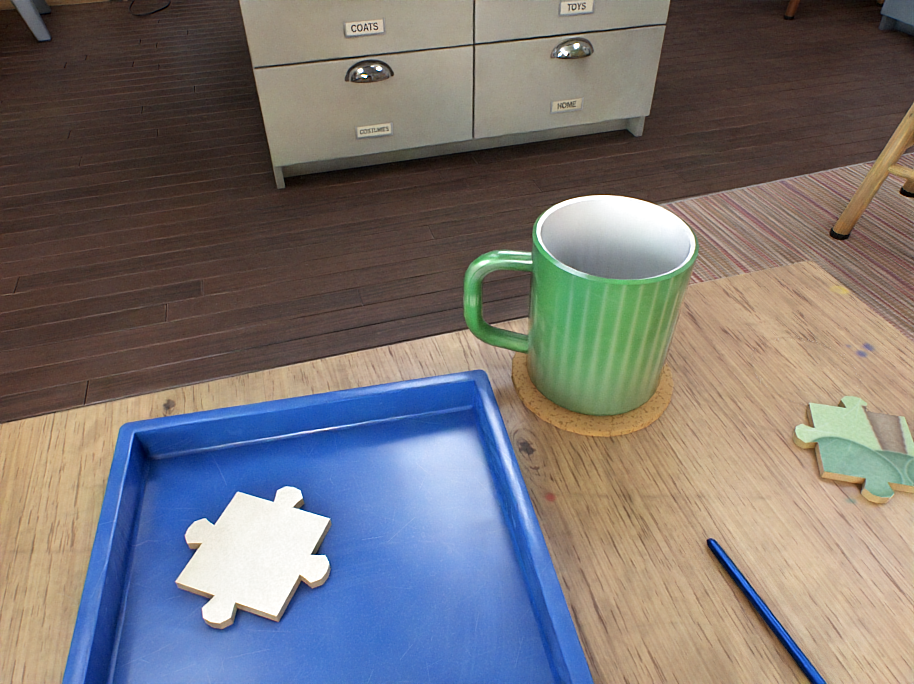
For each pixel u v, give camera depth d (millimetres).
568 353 349
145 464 345
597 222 379
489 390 356
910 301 1190
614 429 369
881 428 367
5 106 1900
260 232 1388
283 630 280
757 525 327
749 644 284
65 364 1091
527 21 1432
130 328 1160
